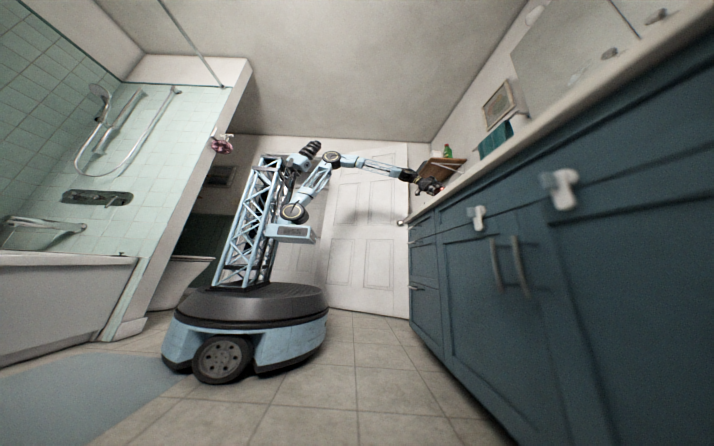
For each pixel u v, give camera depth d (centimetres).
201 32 138.2
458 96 177.5
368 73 160.9
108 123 116.5
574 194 30.4
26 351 65.1
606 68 25.8
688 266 20.0
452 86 168.0
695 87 20.7
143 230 99.7
